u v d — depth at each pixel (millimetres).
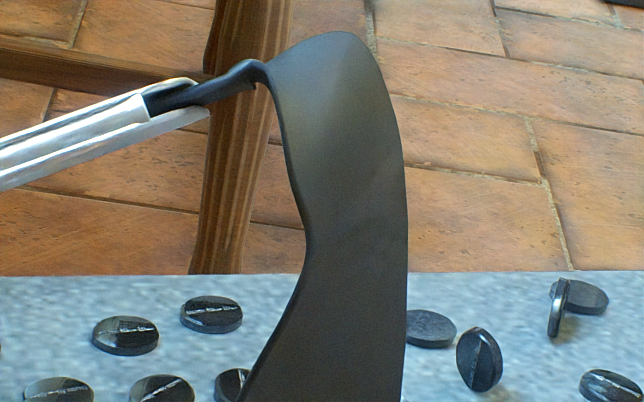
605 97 1509
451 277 483
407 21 1593
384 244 338
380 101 326
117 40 1420
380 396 357
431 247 1186
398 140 335
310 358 331
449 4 1659
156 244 1117
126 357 415
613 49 1627
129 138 292
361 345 344
